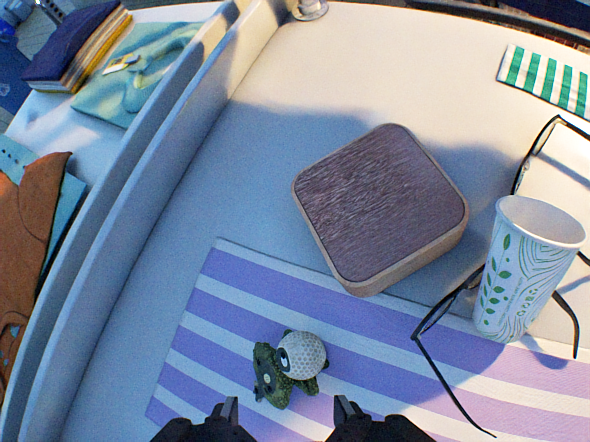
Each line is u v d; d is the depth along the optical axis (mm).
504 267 227
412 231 292
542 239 193
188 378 360
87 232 431
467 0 974
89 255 390
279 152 441
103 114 581
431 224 288
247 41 493
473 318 276
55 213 521
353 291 312
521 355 266
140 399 371
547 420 231
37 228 517
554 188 312
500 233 229
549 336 264
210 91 467
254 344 354
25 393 379
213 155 476
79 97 652
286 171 427
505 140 351
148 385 375
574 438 209
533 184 322
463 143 367
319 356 266
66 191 531
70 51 649
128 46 668
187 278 414
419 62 428
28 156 640
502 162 343
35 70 725
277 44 528
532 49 380
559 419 226
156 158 425
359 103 432
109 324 426
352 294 333
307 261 374
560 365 247
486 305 253
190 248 429
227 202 437
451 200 290
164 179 450
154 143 424
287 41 524
